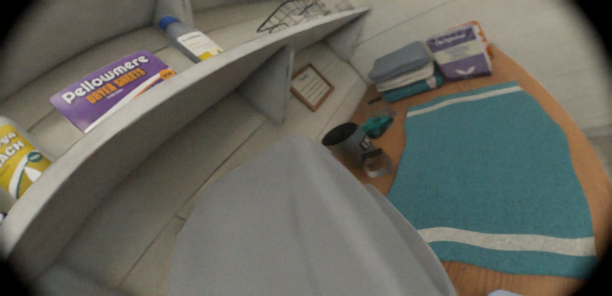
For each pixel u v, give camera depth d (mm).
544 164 208
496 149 300
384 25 743
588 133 531
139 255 298
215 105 490
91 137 111
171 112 212
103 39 297
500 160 279
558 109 235
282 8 762
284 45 346
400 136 548
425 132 483
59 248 171
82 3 164
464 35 405
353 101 939
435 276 53
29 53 150
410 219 324
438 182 345
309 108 716
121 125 128
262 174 58
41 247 99
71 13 164
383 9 674
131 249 293
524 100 311
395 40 788
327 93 791
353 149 507
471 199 271
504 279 145
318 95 761
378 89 741
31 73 185
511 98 345
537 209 177
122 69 196
